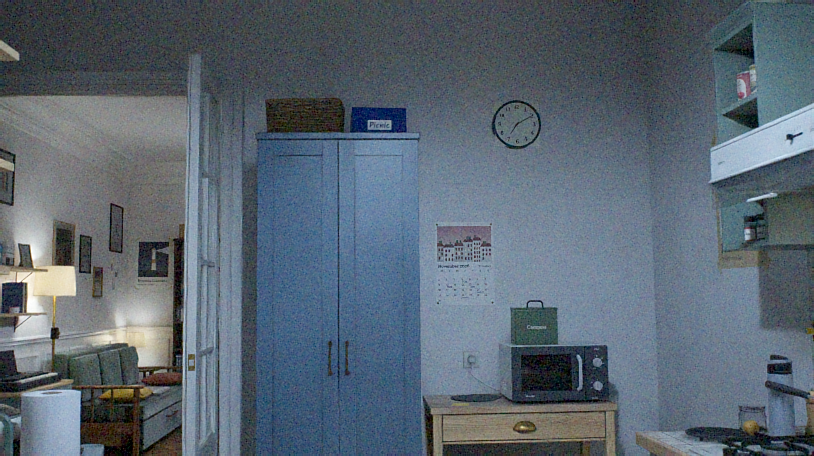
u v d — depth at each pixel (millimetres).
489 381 3781
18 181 6114
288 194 3366
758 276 2831
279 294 3322
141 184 9100
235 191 3790
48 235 6709
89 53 3835
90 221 7770
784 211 2210
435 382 3767
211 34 3877
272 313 3306
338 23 3917
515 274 3839
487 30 3954
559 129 3923
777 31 2263
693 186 3398
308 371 3297
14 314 5556
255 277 3771
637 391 3814
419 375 3312
